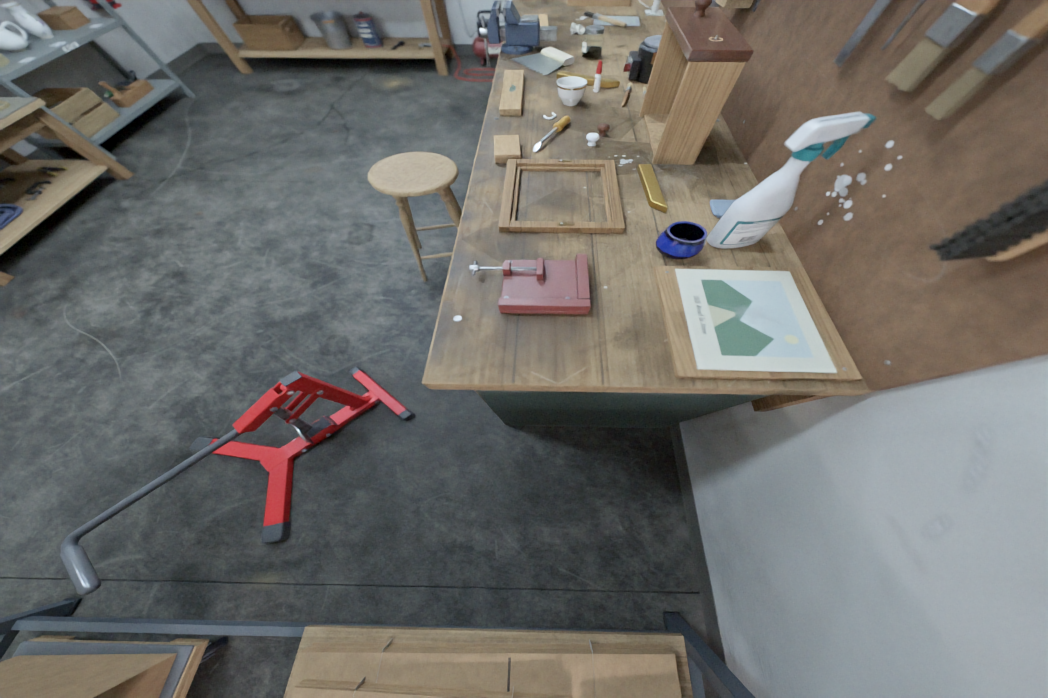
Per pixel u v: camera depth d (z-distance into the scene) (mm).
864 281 518
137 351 1523
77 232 1951
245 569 1086
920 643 448
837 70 577
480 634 888
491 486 1219
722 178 798
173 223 1992
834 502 584
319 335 1568
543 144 880
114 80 2654
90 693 721
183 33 3143
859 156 532
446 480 1230
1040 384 346
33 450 1288
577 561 1097
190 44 3206
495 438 1311
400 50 3023
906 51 466
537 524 1154
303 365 1484
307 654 825
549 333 563
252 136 2520
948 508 421
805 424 653
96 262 1822
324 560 1099
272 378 1450
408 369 1473
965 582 403
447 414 1363
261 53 2989
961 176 400
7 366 1482
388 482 1226
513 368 528
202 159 2355
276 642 991
